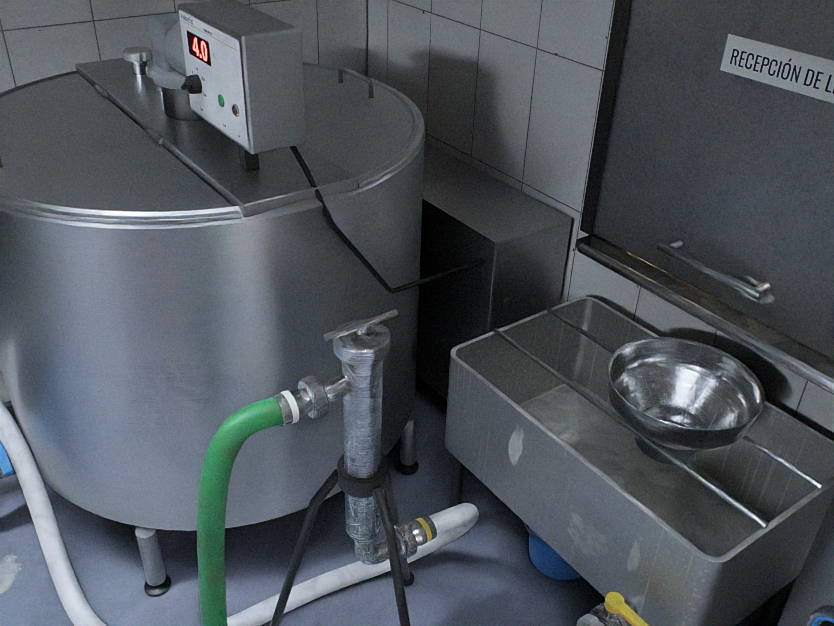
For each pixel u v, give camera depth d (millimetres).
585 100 2107
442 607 2067
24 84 2180
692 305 1875
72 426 1841
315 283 1713
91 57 2355
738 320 1827
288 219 1599
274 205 1580
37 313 1682
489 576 2154
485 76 2405
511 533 2283
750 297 1818
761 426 1849
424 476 2466
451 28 2469
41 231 1551
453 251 2280
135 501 1919
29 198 1576
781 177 1670
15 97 2087
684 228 1913
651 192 1963
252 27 1449
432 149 2659
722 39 1688
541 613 2060
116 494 1921
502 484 1923
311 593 2045
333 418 1942
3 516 2281
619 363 1787
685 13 1741
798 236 1677
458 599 2089
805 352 1726
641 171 1969
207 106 1621
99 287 1594
